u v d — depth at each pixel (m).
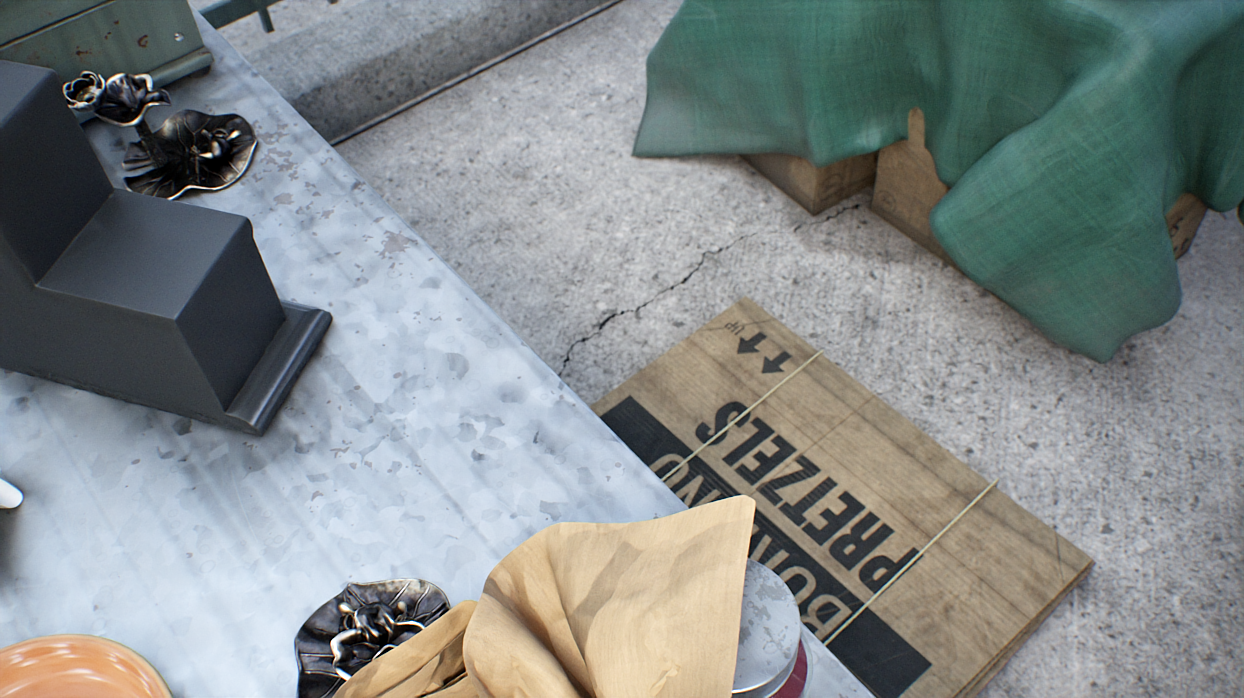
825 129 1.798
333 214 0.912
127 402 0.801
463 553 0.719
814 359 1.744
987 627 1.465
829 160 1.823
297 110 2.077
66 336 0.757
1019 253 1.536
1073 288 1.565
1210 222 1.929
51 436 0.790
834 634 1.466
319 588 0.708
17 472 0.772
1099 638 1.487
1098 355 1.629
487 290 1.911
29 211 0.700
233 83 1.021
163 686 0.644
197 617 0.700
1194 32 1.384
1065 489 1.625
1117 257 1.518
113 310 0.710
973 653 1.445
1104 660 1.468
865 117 1.798
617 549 0.595
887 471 1.616
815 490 1.602
